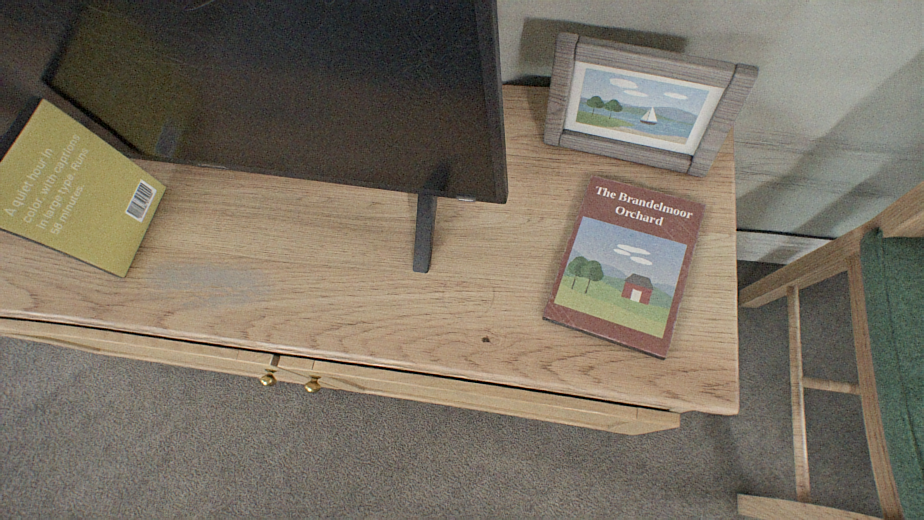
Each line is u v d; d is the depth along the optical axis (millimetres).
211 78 467
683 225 607
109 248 648
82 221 606
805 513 778
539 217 645
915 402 609
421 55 386
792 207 953
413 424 1124
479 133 467
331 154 559
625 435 1071
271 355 797
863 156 786
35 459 1191
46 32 454
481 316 609
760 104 713
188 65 455
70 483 1163
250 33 400
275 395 1180
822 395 1057
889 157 781
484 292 619
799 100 695
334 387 1060
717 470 1031
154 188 700
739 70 513
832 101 688
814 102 694
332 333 622
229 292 656
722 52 638
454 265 635
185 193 715
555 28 642
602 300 586
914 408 608
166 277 673
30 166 543
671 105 580
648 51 534
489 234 645
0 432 1222
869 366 690
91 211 615
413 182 584
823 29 588
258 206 695
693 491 1023
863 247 694
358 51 396
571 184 656
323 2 356
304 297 643
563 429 1088
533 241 635
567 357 582
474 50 371
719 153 648
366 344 613
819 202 923
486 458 1085
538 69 714
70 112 585
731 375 558
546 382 576
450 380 754
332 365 781
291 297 644
